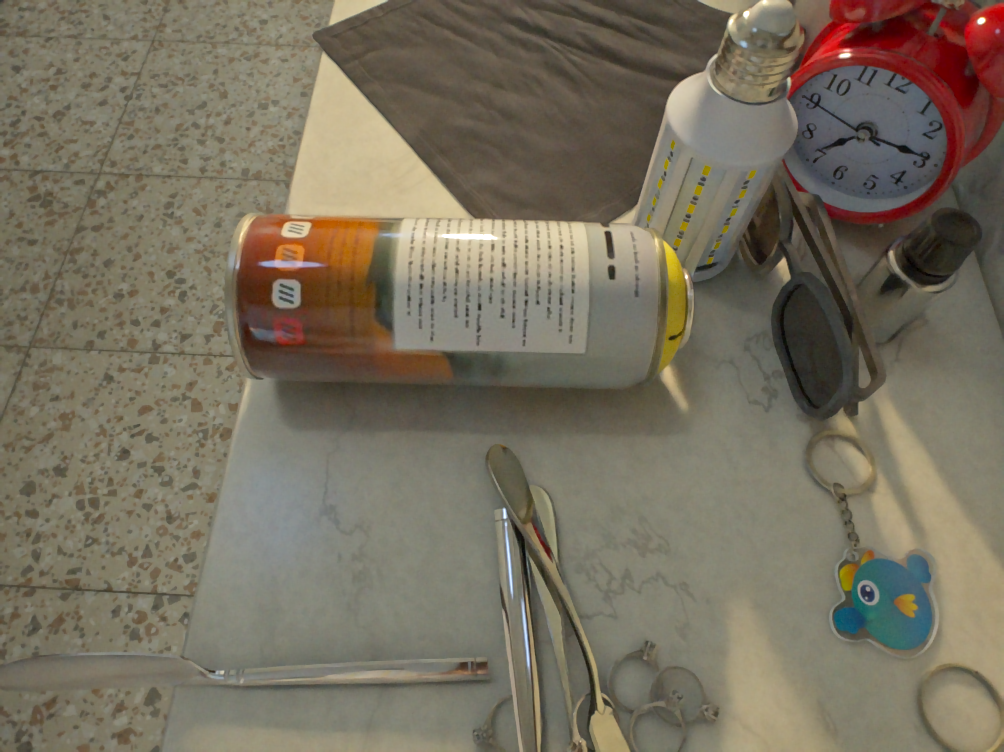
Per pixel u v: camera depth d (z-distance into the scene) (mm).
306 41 1578
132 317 1236
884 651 249
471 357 252
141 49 1558
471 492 275
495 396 294
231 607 253
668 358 261
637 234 255
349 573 260
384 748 233
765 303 318
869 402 296
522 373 258
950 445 287
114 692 958
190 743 233
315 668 236
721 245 304
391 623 252
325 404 291
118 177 1384
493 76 382
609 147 359
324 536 266
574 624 240
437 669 237
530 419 289
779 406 294
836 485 278
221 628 250
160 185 1376
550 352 250
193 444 1128
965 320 315
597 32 400
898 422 291
